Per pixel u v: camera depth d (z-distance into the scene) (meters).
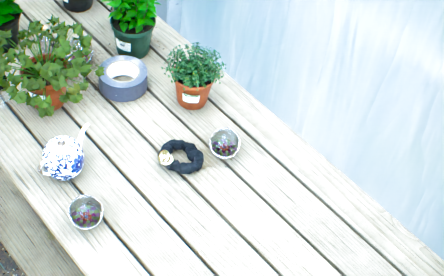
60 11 1.826
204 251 1.338
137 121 1.566
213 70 1.535
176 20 2.055
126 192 1.420
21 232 1.977
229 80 1.698
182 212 1.399
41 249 1.945
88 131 1.528
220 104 1.634
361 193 1.485
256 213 1.417
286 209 1.433
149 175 1.458
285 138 1.578
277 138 1.575
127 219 1.372
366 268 1.349
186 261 1.318
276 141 1.568
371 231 1.415
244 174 1.488
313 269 1.335
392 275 1.343
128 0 1.585
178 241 1.348
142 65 1.630
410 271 1.354
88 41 1.517
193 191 1.440
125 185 1.432
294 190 1.471
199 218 1.393
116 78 1.661
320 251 1.369
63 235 1.328
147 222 1.372
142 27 1.641
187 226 1.376
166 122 1.573
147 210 1.393
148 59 1.722
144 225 1.366
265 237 1.377
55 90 1.504
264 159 1.525
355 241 1.393
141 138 1.530
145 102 1.612
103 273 1.279
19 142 1.484
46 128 1.521
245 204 1.431
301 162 1.530
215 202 1.426
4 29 1.614
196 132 1.562
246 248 1.353
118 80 1.656
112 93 1.586
